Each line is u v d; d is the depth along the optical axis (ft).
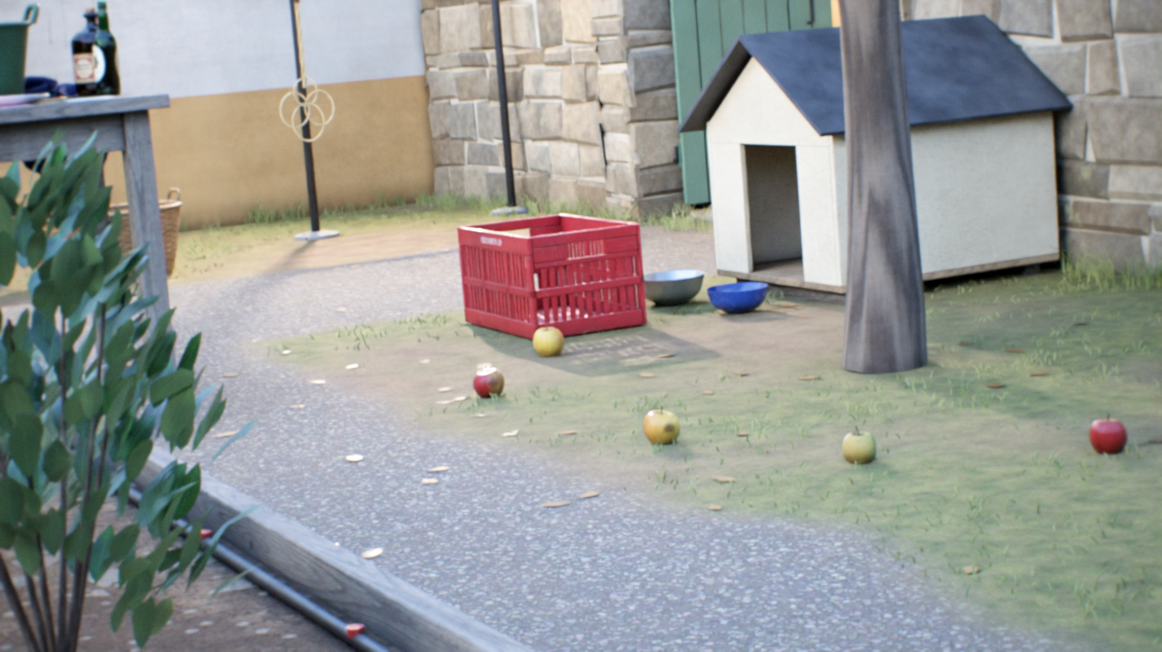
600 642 9.190
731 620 9.363
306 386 16.551
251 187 31.793
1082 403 13.508
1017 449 12.329
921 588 9.624
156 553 5.710
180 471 6.484
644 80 26.938
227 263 26.308
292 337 19.328
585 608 9.736
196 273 25.435
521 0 29.566
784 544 10.600
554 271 17.873
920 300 15.209
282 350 18.569
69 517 8.800
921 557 10.150
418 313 20.281
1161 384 13.841
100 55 15.930
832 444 12.876
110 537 6.430
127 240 24.826
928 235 18.862
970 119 18.749
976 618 9.098
